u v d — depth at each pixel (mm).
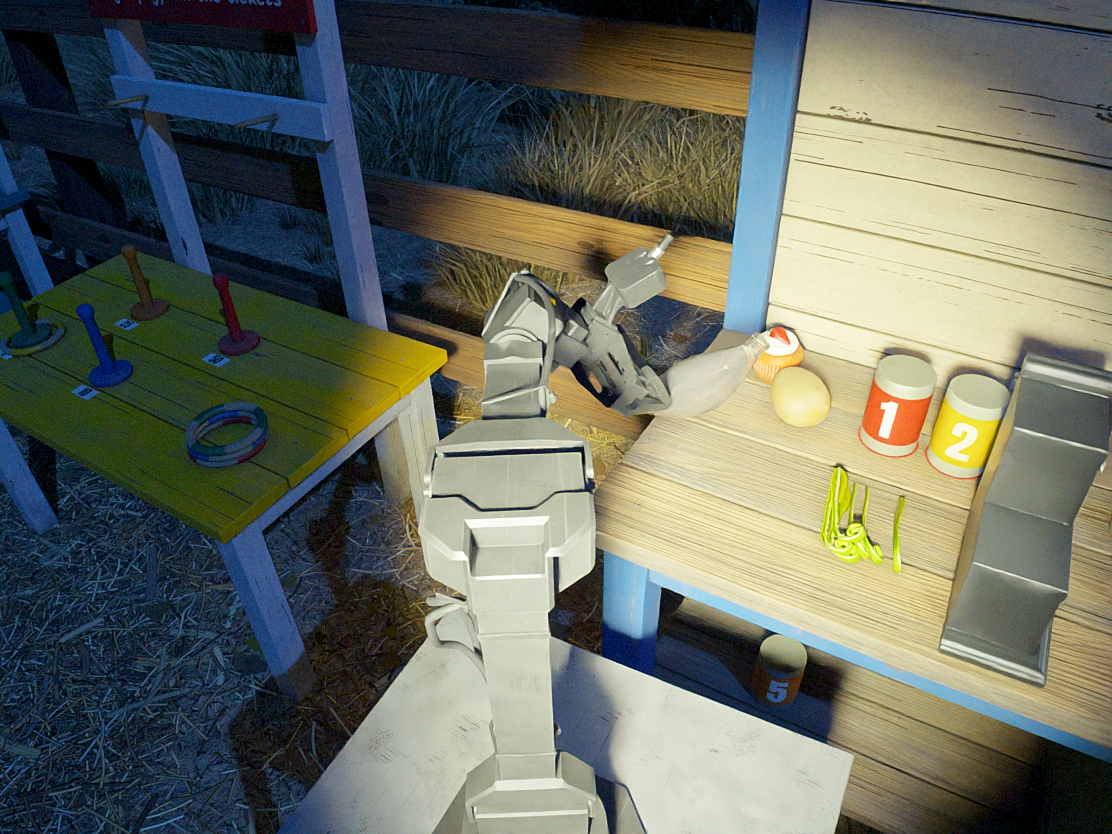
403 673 879
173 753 1562
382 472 2093
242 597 1475
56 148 2419
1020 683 757
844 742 1244
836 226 1126
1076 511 754
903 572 876
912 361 1010
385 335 1746
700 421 1099
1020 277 1027
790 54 1005
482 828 623
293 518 2093
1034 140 930
